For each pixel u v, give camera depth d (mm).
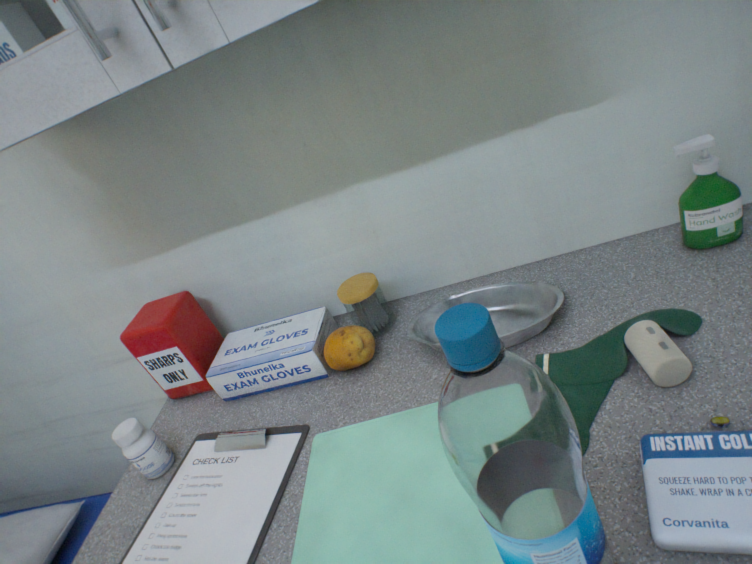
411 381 797
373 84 781
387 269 964
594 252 878
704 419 569
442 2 712
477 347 298
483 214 884
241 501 728
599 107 769
